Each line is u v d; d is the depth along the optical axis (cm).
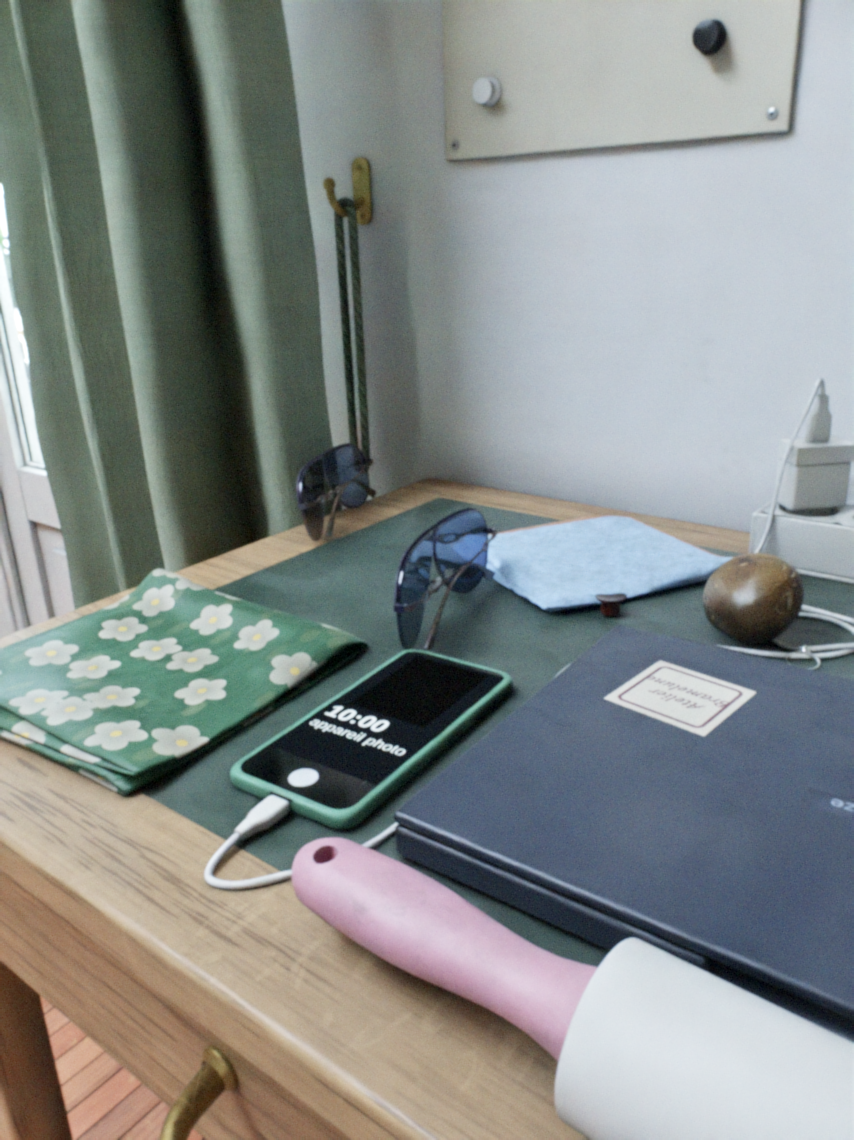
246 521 88.2
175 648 53.2
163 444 74.8
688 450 75.1
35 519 150.1
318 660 50.6
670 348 73.3
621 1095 22.1
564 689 44.0
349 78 84.4
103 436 82.7
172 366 73.6
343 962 31.1
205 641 54.0
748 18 62.1
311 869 30.7
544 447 83.7
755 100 63.4
